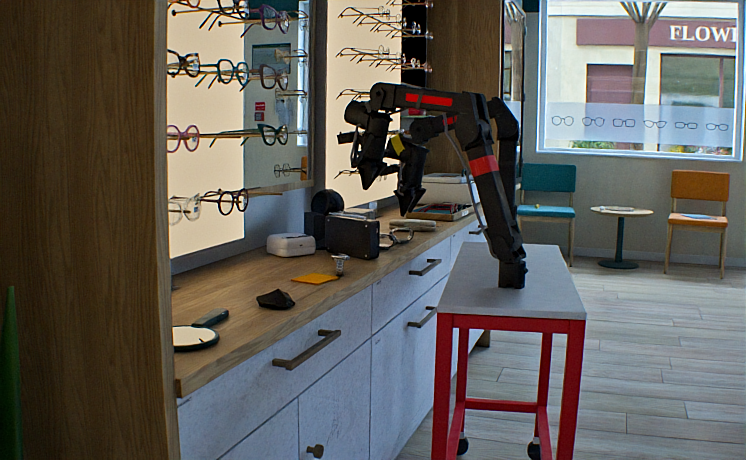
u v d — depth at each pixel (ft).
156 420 3.030
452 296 4.898
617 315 13.477
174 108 4.863
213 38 5.261
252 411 3.943
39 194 3.097
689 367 10.338
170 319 3.020
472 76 10.987
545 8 19.845
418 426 8.353
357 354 5.576
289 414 4.422
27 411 3.335
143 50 2.792
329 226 6.251
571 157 19.792
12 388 2.496
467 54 10.964
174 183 4.934
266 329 3.887
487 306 4.624
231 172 5.677
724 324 12.703
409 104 5.429
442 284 8.231
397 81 9.701
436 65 11.162
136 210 2.907
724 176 17.868
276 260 5.912
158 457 3.060
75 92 2.946
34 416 3.321
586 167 19.681
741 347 11.249
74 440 3.241
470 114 5.104
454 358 9.200
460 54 11.003
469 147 5.274
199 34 5.076
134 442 3.098
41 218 3.112
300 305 4.431
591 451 7.601
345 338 5.298
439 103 5.292
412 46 10.406
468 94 5.093
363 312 5.648
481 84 10.955
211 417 3.519
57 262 3.111
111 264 2.995
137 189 2.891
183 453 3.282
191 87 5.041
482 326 4.619
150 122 2.824
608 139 19.833
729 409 8.616
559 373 10.218
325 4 7.253
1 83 3.103
